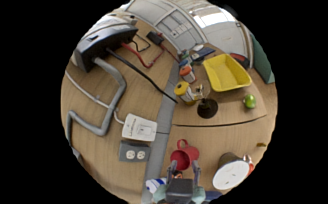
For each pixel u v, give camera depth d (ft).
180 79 1.696
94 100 0.323
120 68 0.596
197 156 0.494
